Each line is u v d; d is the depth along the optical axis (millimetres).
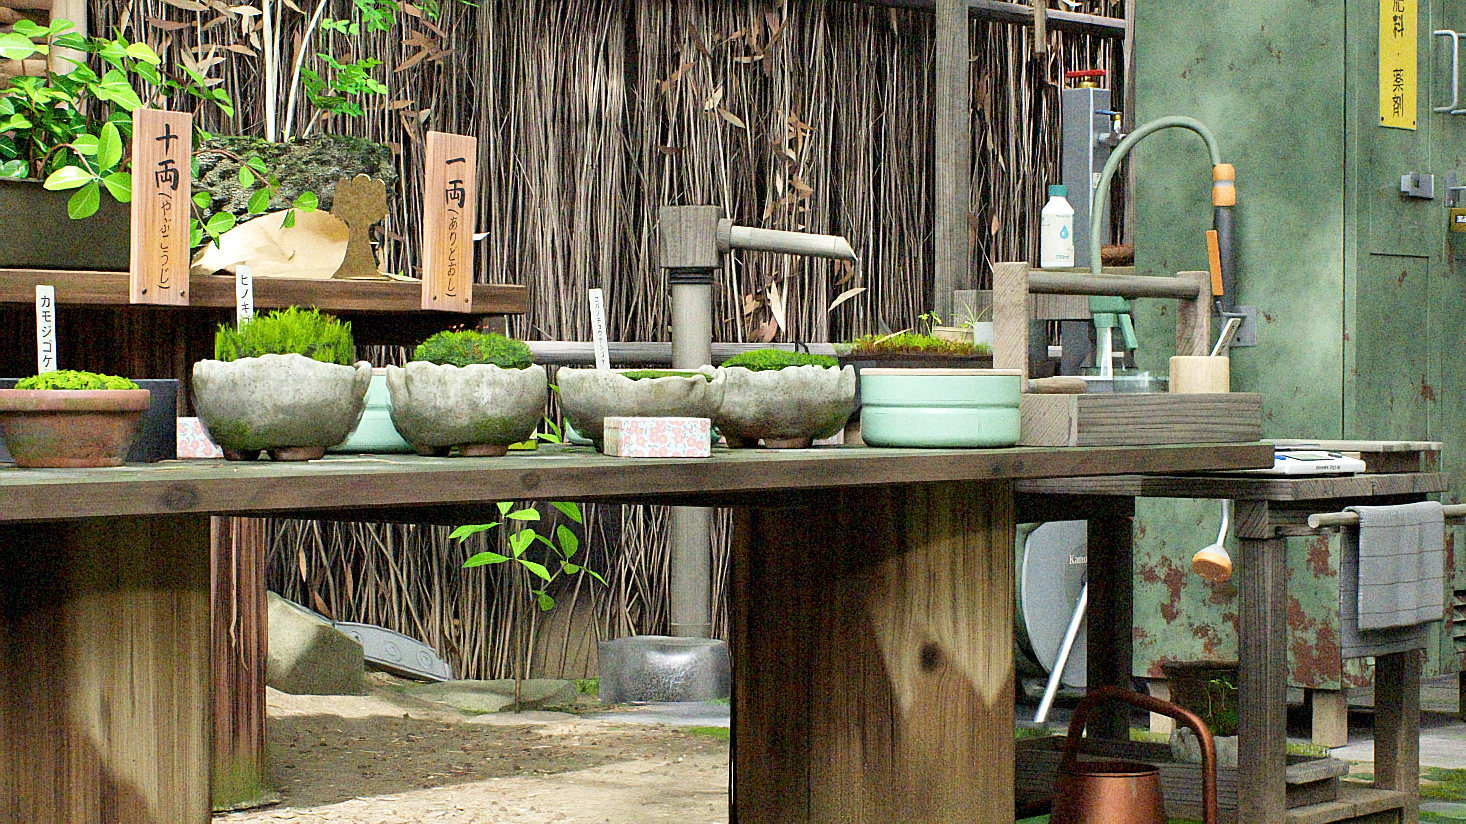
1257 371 5162
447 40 6041
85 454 2414
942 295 6348
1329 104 5080
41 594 2349
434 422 2728
